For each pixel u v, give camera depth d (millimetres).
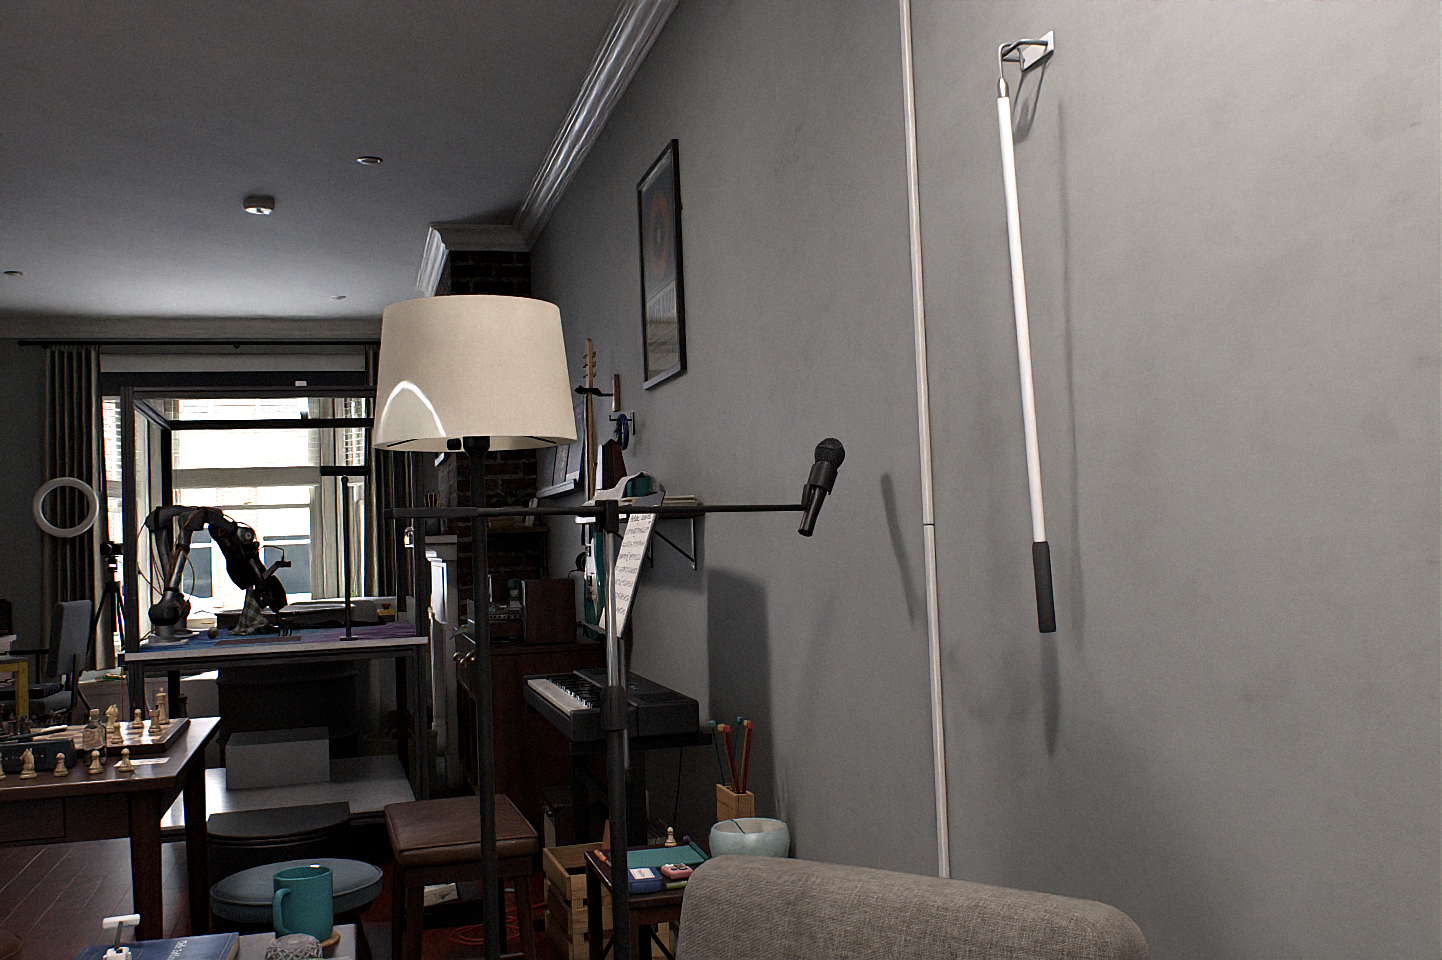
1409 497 1122
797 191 2618
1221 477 1365
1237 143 1327
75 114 4497
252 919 2630
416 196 5726
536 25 3888
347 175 5363
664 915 2434
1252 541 1320
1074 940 1221
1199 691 1409
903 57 2082
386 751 6063
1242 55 1315
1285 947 1286
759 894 1404
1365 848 1181
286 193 5595
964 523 1941
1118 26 1524
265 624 5211
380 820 4656
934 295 2021
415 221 6163
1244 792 1341
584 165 4916
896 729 2205
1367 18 1153
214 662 4539
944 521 2007
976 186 1877
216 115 4568
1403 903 1139
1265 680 1306
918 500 2097
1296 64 1241
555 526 5838
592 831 4145
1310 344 1233
